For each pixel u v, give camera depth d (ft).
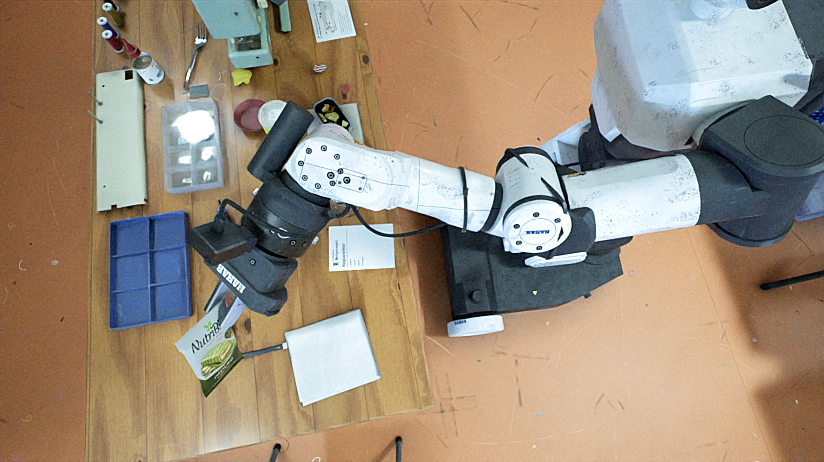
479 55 7.052
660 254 6.238
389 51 6.999
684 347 5.883
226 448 3.067
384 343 3.313
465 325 5.225
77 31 6.851
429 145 6.562
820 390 5.802
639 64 1.999
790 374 5.844
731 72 1.817
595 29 2.426
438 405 5.543
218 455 5.277
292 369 3.232
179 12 4.068
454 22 7.212
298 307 3.360
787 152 1.638
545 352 5.785
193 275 3.393
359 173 1.678
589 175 1.884
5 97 6.480
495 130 6.682
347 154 1.651
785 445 5.590
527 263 5.156
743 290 6.142
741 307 6.072
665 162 1.824
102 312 3.287
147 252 3.392
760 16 1.877
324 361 3.241
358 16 4.143
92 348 3.212
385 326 3.348
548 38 7.204
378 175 1.688
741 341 5.939
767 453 5.554
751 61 1.824
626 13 2.069
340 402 3.183
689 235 6.339
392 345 3.311
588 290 5.473
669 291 6.091
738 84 1.823
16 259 5.825
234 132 3.749
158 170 3.623
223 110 3.804
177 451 3.048
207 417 3.117
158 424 3.090
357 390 3.211
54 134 6.349
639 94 2.025
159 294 3.332
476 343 5.779
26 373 5.439
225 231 1.645
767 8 1.885
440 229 5.939
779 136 1.683
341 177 1.676
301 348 3.260
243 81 3.866
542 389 5.652
